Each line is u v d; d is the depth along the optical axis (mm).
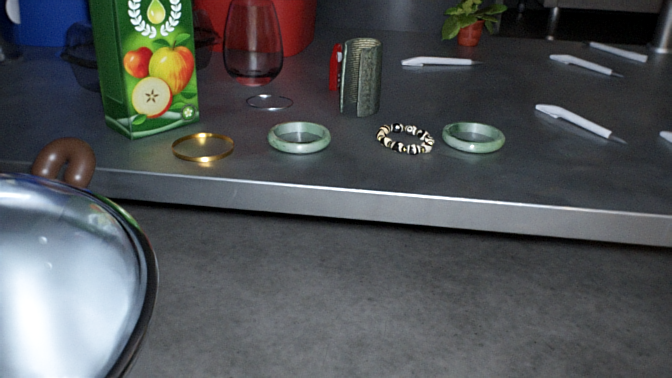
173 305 809
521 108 810
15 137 663
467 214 582
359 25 1290
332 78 838
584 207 568
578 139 719
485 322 802
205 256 915
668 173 642
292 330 774
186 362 717
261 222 1010
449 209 582
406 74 931
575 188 603
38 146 644
